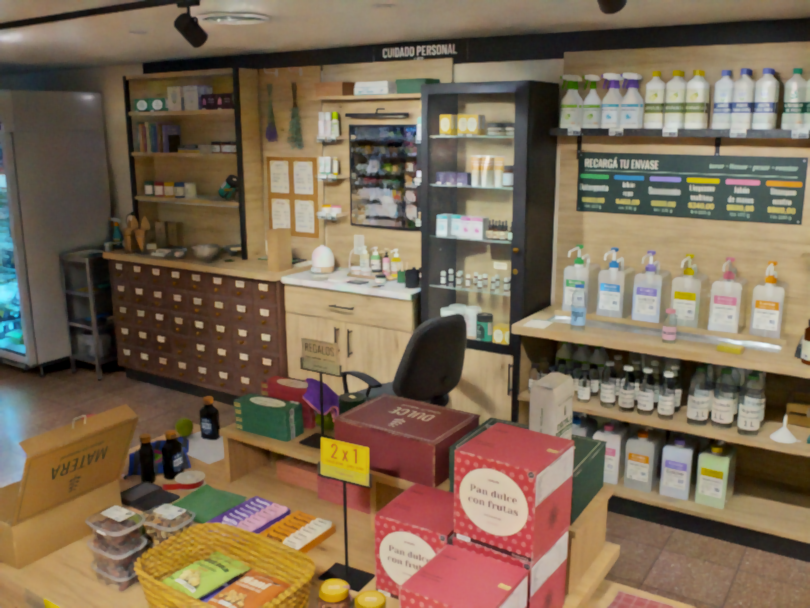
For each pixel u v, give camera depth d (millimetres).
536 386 1698
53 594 1684
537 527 1460
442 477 1861
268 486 2202
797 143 3368
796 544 3231
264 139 5040
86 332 5769
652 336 3501
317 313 4529
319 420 2171
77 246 5741
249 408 2153
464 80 4211
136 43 4233
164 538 1828
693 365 3812
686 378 3843
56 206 5555
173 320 5201
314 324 4558
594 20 3417
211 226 5464
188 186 5302
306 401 2152
